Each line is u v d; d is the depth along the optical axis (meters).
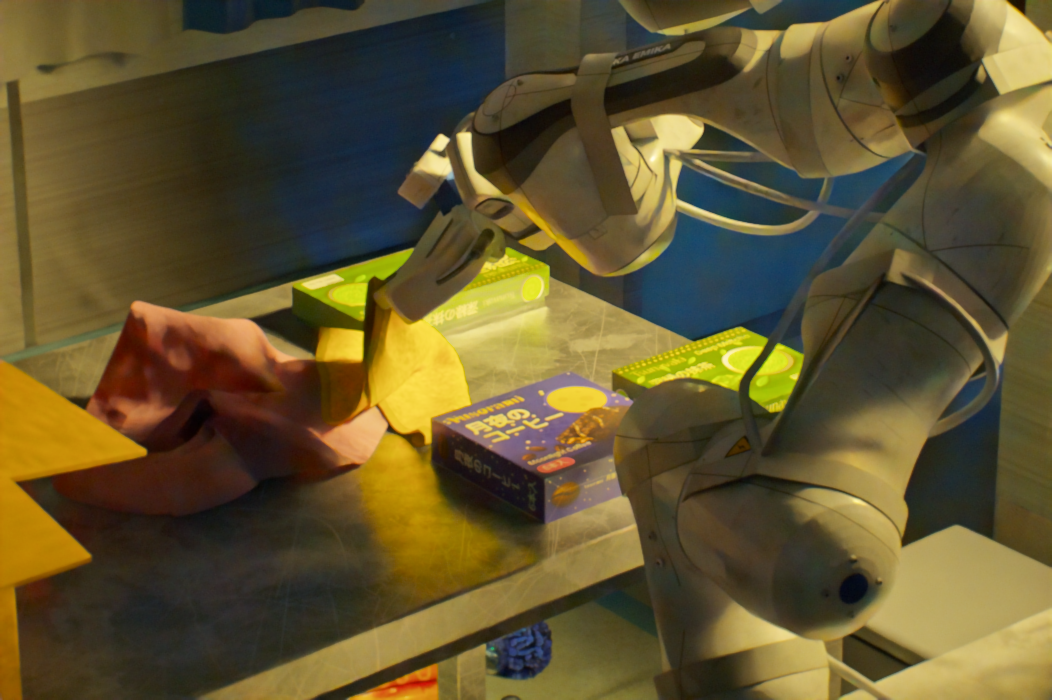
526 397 2.245
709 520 1.688
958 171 1.735
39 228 3.596
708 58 1.965
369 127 3.920
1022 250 1.717
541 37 4.095
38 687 1.873
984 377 4.497
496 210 2.169
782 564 1.633
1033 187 1.721
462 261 2.145
